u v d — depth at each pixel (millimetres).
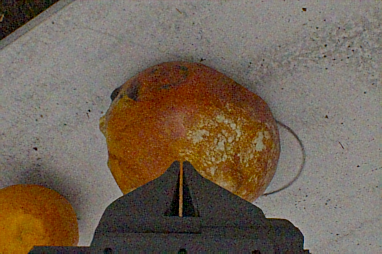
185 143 247
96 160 337
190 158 248
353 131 293
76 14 275
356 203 326
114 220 145
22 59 297
